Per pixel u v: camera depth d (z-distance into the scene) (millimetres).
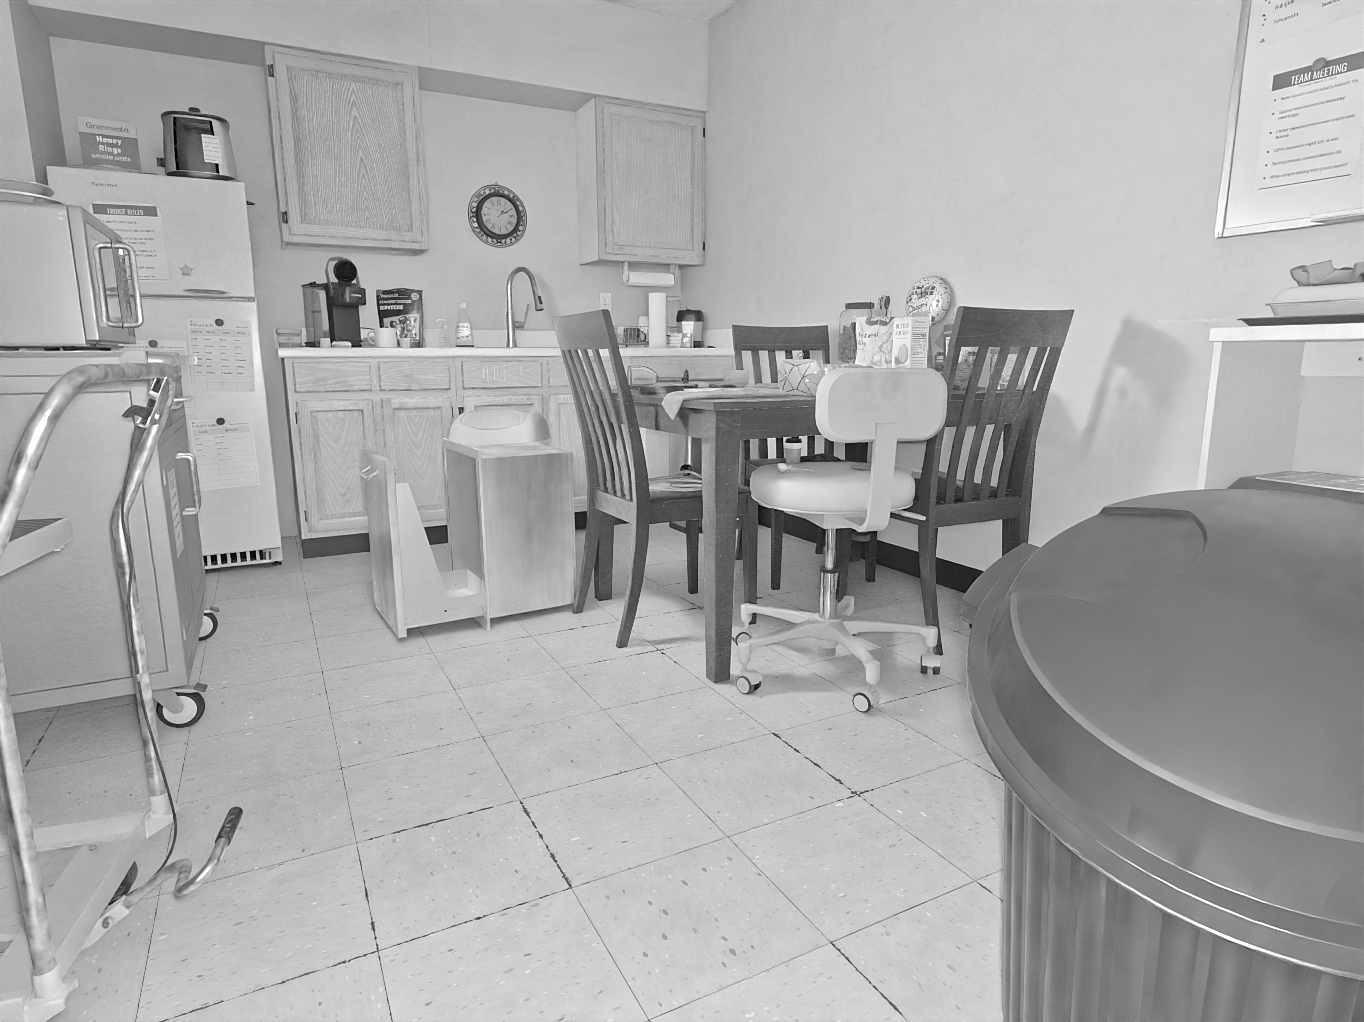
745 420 2059
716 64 4156
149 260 2944
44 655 1714
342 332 3698
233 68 3538
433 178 3996
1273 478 1755
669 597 2926
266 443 3223
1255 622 640
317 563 3431
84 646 1745
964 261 2833
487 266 4189
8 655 1685
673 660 2320
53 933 1076
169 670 1829
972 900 1293
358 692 2107
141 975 1144
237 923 1248
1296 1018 660
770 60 3738
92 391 1677
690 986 1119
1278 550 702
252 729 1900
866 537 1971
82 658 1747
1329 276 1637
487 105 4058
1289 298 1694
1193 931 683
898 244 3113
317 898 1305
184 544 2080
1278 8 1907
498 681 2175
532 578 2665
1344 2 1793
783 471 2082
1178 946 691
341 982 1129
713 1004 1088
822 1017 1066
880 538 3363
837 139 3372
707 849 1430
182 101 3473
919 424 1855
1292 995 654
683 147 4245
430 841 1457
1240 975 668
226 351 3106
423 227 3730
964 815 1532
